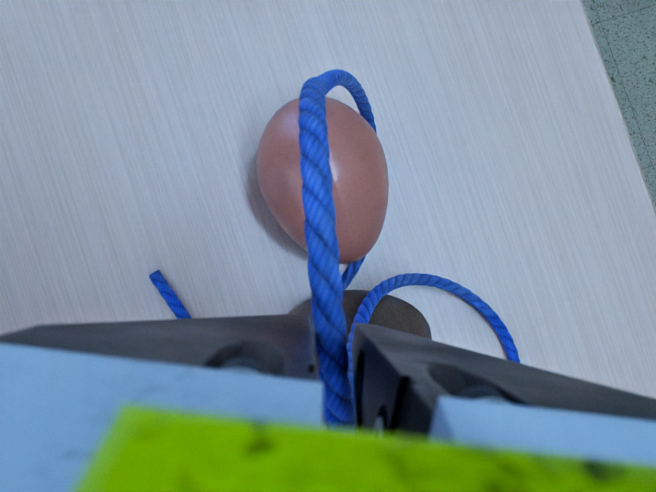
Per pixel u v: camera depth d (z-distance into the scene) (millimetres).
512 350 290
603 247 305
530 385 64
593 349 301
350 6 296
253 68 288
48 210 272
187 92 283
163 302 276
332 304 99
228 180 283
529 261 300
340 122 234
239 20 288
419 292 291
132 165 278
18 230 269
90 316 271
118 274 274
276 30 290
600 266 304
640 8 1125
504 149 301
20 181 271
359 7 296
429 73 299
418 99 297
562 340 299
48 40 276
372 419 76
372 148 239
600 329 302
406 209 293
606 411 54
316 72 291
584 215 305
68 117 275
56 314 269
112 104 278
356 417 92
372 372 81
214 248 280
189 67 284
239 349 67
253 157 285
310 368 61
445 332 292
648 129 1112
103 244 274
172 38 283
